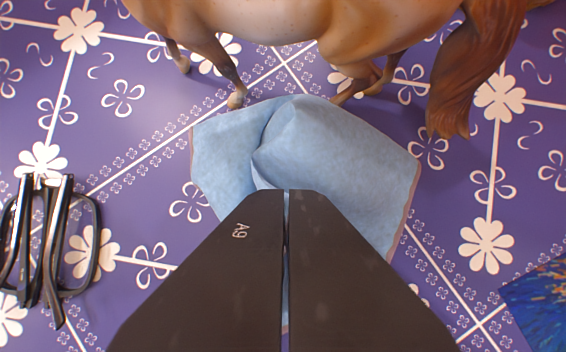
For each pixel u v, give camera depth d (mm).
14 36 190
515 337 163
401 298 55
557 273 166
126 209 175
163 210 175
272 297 55
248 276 60
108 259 172
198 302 53
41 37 189
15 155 180
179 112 182
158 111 182
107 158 179
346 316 51
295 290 56
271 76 184
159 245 172
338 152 135
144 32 189
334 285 58
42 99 184
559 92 180
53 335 167
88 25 190
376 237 169
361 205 153
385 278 60
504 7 77
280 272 61
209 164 160
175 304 53
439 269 168
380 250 168
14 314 169
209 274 60
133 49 188
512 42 87
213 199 158
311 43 187
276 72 184
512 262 168
